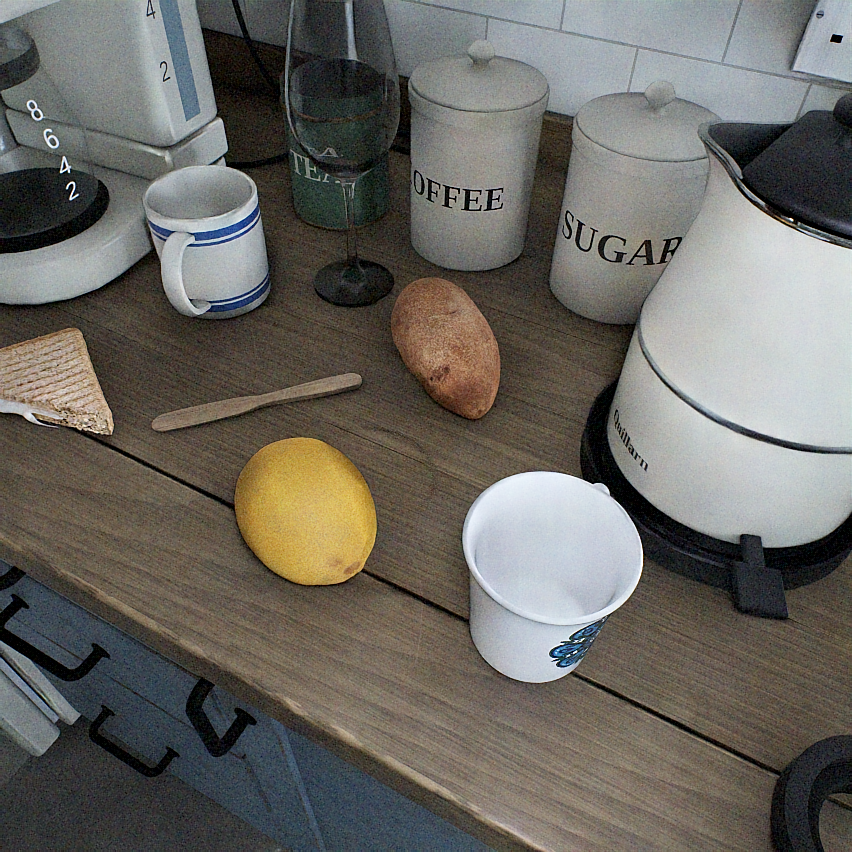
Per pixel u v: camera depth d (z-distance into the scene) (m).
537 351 0.562
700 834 0.330
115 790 1.180
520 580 0.406
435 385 0.489
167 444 0.485
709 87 0.649
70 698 1.054
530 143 0.562
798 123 0.344
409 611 0.404
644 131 0.491
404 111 0.802
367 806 0.629
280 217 0.687
